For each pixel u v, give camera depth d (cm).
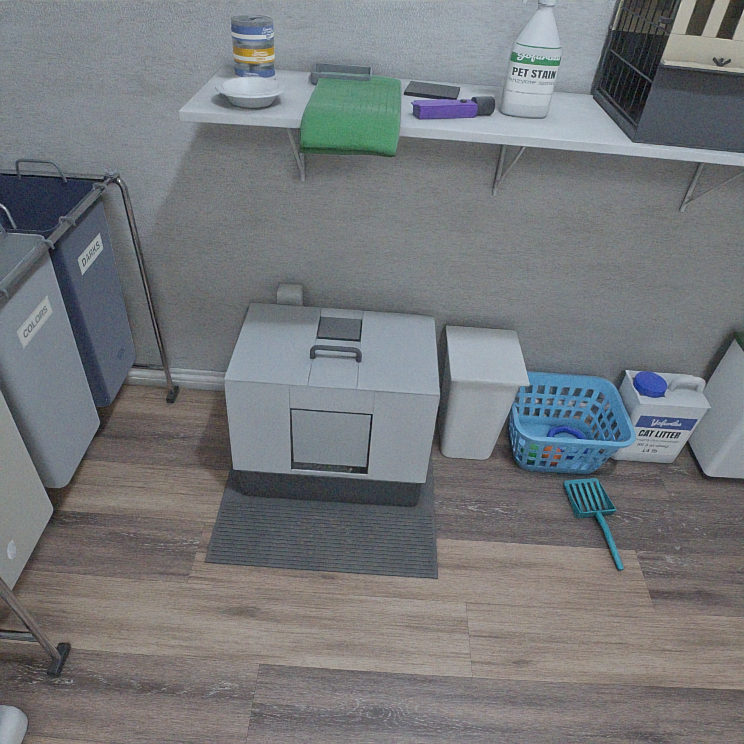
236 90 109.0
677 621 142.0
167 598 138.8
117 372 160.0
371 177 143.6
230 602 139.2
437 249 156.6
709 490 174.9
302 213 151.0
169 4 119.4
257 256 160.4
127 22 121.9
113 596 138.2
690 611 144.2
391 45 123.2
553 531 160.5
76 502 157.8
